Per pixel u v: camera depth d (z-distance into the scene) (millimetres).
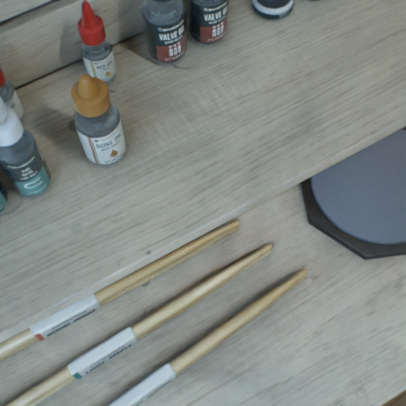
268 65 543
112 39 551
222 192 487
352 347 723
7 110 415
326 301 749
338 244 782
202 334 733
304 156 501
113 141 468
